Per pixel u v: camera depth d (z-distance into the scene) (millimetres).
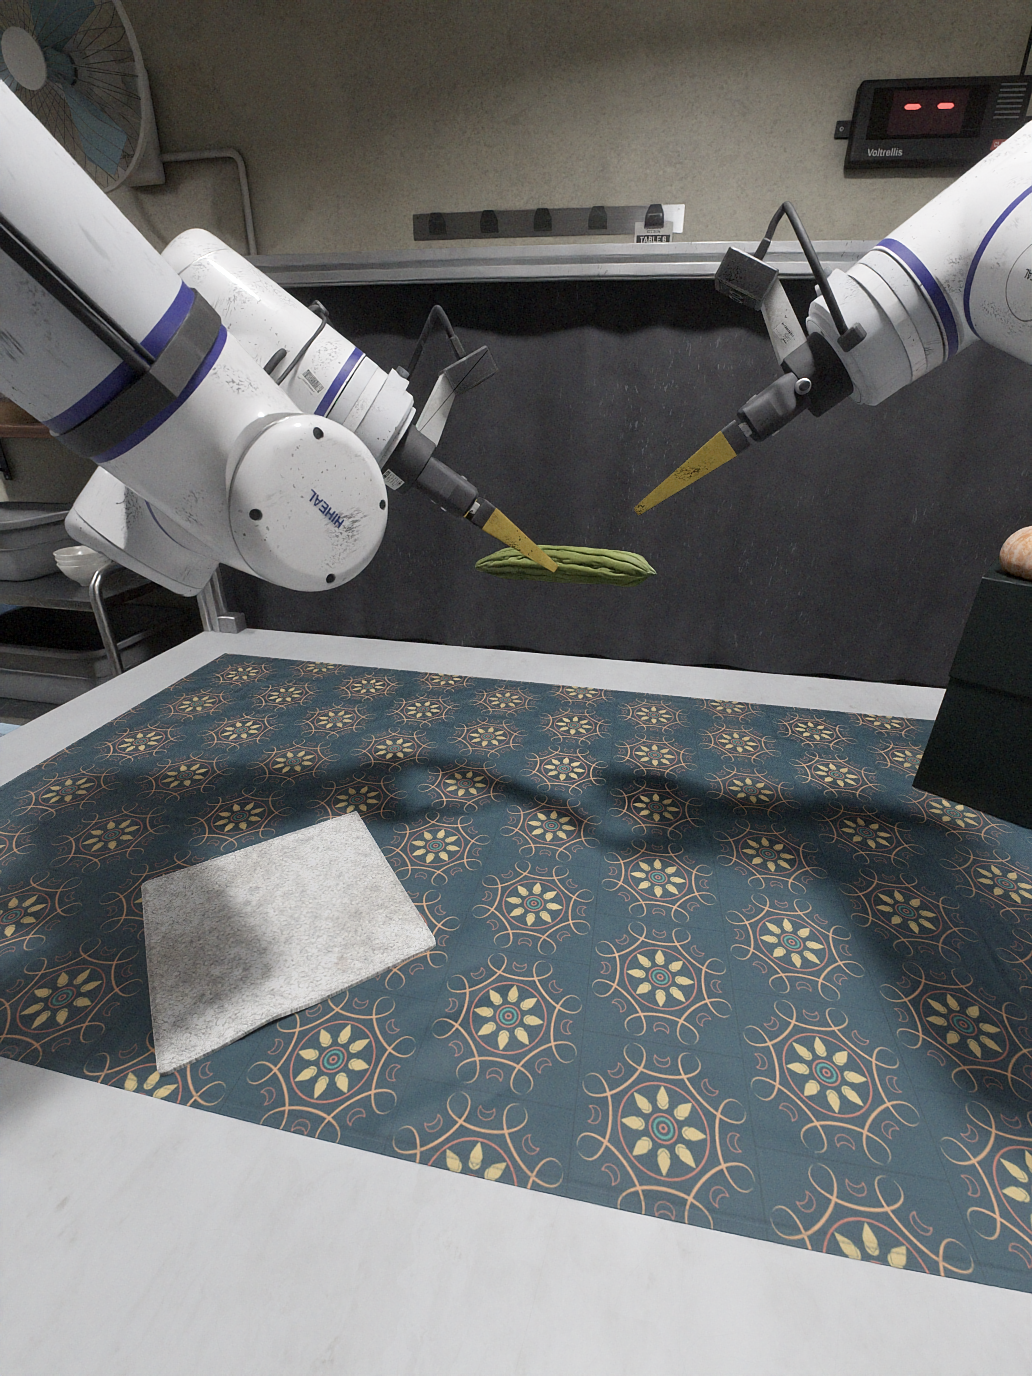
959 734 713
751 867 631
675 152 1171
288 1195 360
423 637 1231
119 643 1479
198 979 491
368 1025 462
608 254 843
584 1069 434
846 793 756
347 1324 307
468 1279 325
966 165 1082
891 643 1046
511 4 1121
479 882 606
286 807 712
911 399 896
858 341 400
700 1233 346
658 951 531
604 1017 472
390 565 1164
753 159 1153
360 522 351
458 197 1273
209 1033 448
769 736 886
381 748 838
